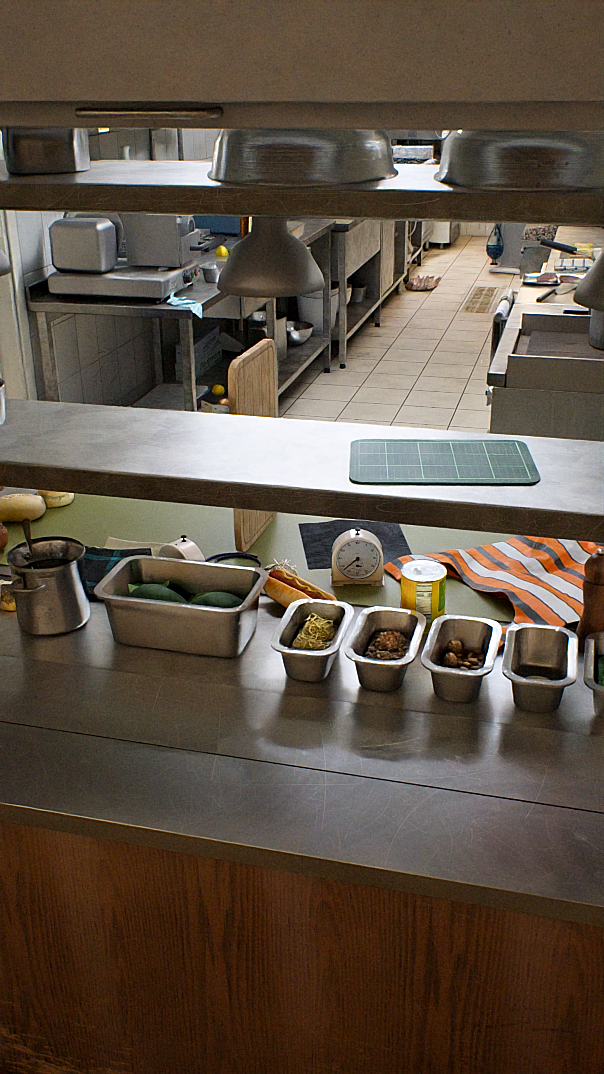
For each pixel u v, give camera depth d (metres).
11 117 1.106
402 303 8.250
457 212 1.270
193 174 1.460
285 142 1.319
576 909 1.217
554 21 0.896
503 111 0.984
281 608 1.866
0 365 4.262
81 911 1.679
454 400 5.952
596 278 1.366
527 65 0.914
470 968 1.521
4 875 1.691
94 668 1.685
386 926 1.529
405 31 0.928
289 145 1.317
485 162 1.275
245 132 1.344
